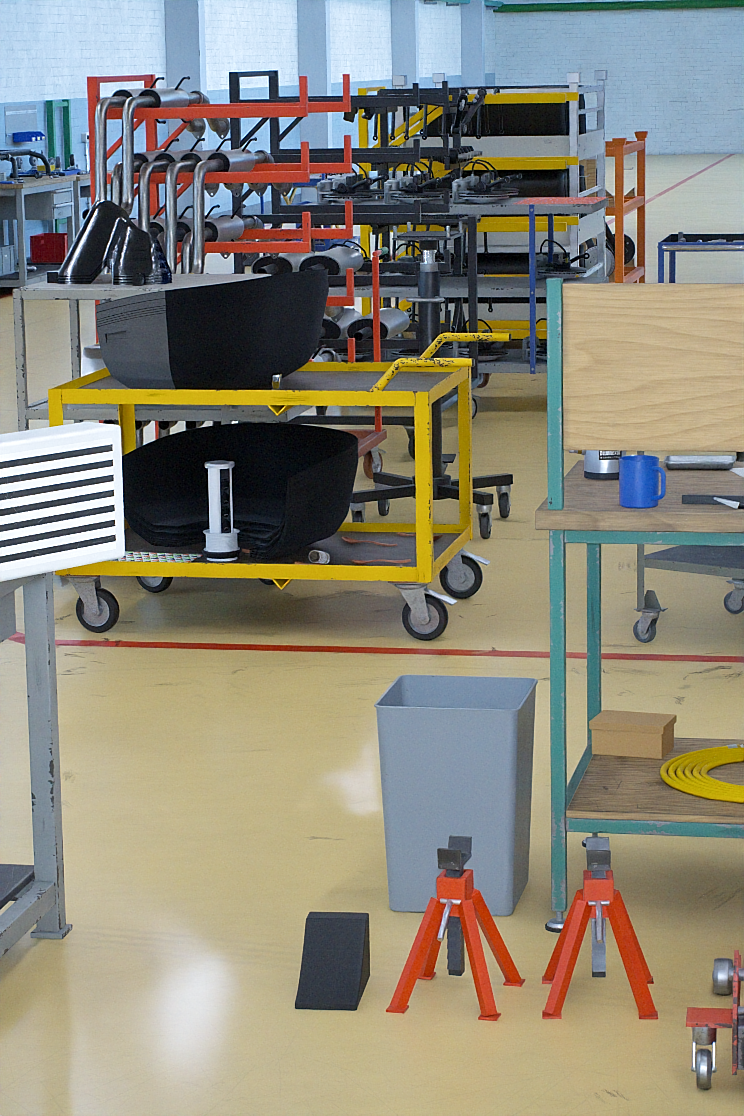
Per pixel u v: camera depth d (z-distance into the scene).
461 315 15.279
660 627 8.718
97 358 9.888
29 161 23.383
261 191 11.699
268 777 6.985
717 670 8.100
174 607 9.174
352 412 14.121
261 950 5.632
